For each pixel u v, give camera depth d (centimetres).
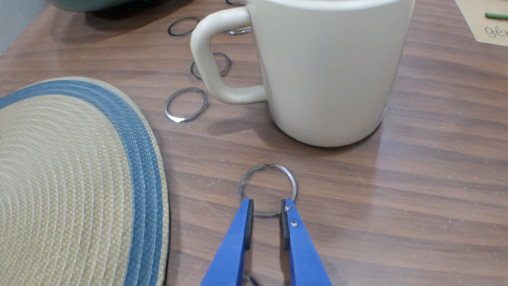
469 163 15.5
